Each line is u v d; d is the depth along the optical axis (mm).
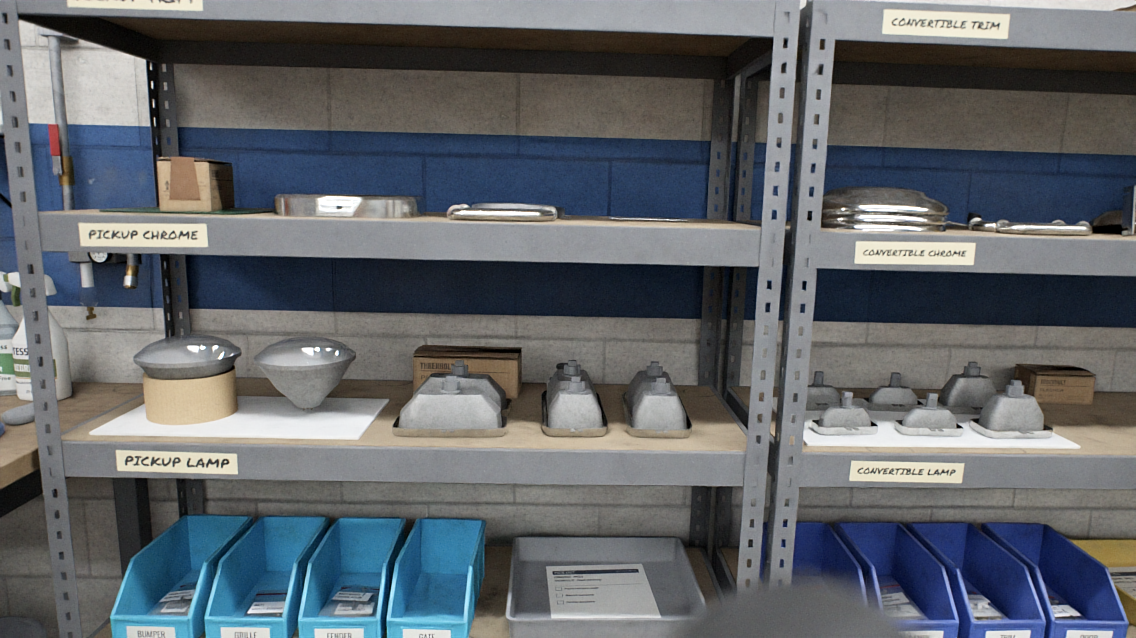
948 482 1297
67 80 1578
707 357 1734
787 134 1179
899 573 1621
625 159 1648
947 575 1479
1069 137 1672
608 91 1621
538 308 1700
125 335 1679
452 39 1473
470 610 1417
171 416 1311
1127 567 1721
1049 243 1228
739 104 1615
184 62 1547
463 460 1260
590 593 1556
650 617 1473
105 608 1795
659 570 1661
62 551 1262
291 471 1253
